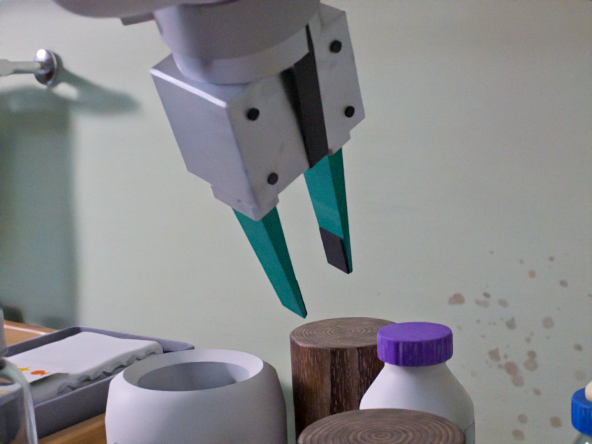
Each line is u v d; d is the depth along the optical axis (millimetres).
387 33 727
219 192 466
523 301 695
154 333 925
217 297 870
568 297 674
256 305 844
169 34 397
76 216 966
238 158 422
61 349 827
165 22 393
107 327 964
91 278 967
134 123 898
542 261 681
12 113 1002
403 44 720
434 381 551
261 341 847
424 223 733
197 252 876
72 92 942
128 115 901
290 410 840
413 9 711
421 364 546
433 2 700
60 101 954
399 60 724
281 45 397
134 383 612
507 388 713
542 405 698
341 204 522
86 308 979
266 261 515
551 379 691
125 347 828
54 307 1009
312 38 412
